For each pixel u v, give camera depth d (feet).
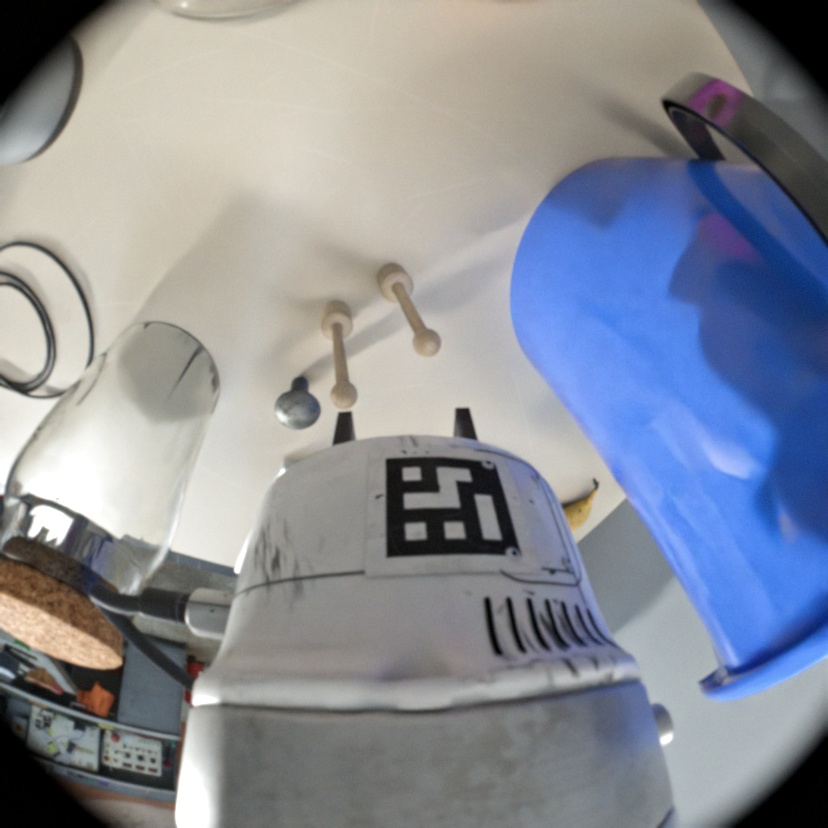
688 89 0.243
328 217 0.670
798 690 0.587
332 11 0.411
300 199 0.635
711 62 0.509
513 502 0.211
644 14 0.441
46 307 0.574
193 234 0.614
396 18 0.443
